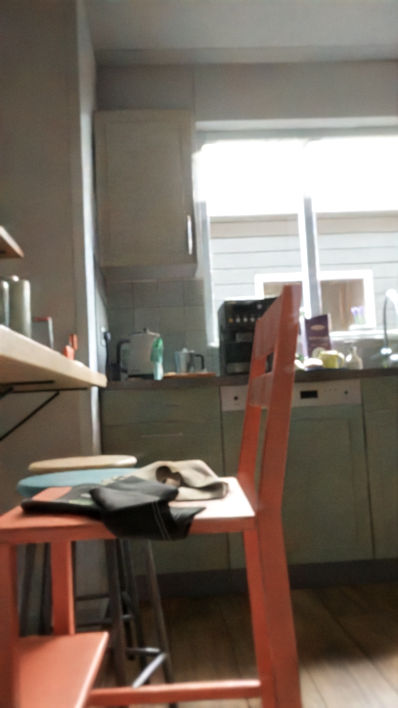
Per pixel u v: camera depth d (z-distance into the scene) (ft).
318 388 8.848
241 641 7.033
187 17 9.793
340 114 11.217
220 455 8.695
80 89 8.264
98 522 2.723
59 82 8.212
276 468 2.727
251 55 10.973
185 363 9.871
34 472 5.971
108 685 6.101
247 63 11.203
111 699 3.821
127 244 9.707
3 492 7.729
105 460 6.341
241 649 6.808
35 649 3.598
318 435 8.793
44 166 8.106
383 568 8.889
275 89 11.190
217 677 6.151
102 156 9.805
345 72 11.290
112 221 9.725
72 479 4.812
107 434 8.635
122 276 10.436
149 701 3.821
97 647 3.579
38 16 8.273
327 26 10.229
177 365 9.937
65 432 7.832
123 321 10.662
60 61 8.237
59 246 8.028
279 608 2.678
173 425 8.694
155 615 4.973
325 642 6.879
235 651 6.763
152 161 9.842
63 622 3.826
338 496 8.735
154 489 3.089
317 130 11.580
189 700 3.822
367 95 11.276
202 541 8.581
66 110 8.185
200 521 2.709
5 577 2.698
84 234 8.058
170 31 10.139
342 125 11.523
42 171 8.099
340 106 11.230
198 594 8.719
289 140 11.620
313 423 8.803
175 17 9.777
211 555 8.566
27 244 8.007
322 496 8.723
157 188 9.809
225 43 10.562
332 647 6.733
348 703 5.497
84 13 9.350
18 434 7.799
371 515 8.741
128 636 6.658
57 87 8.205
